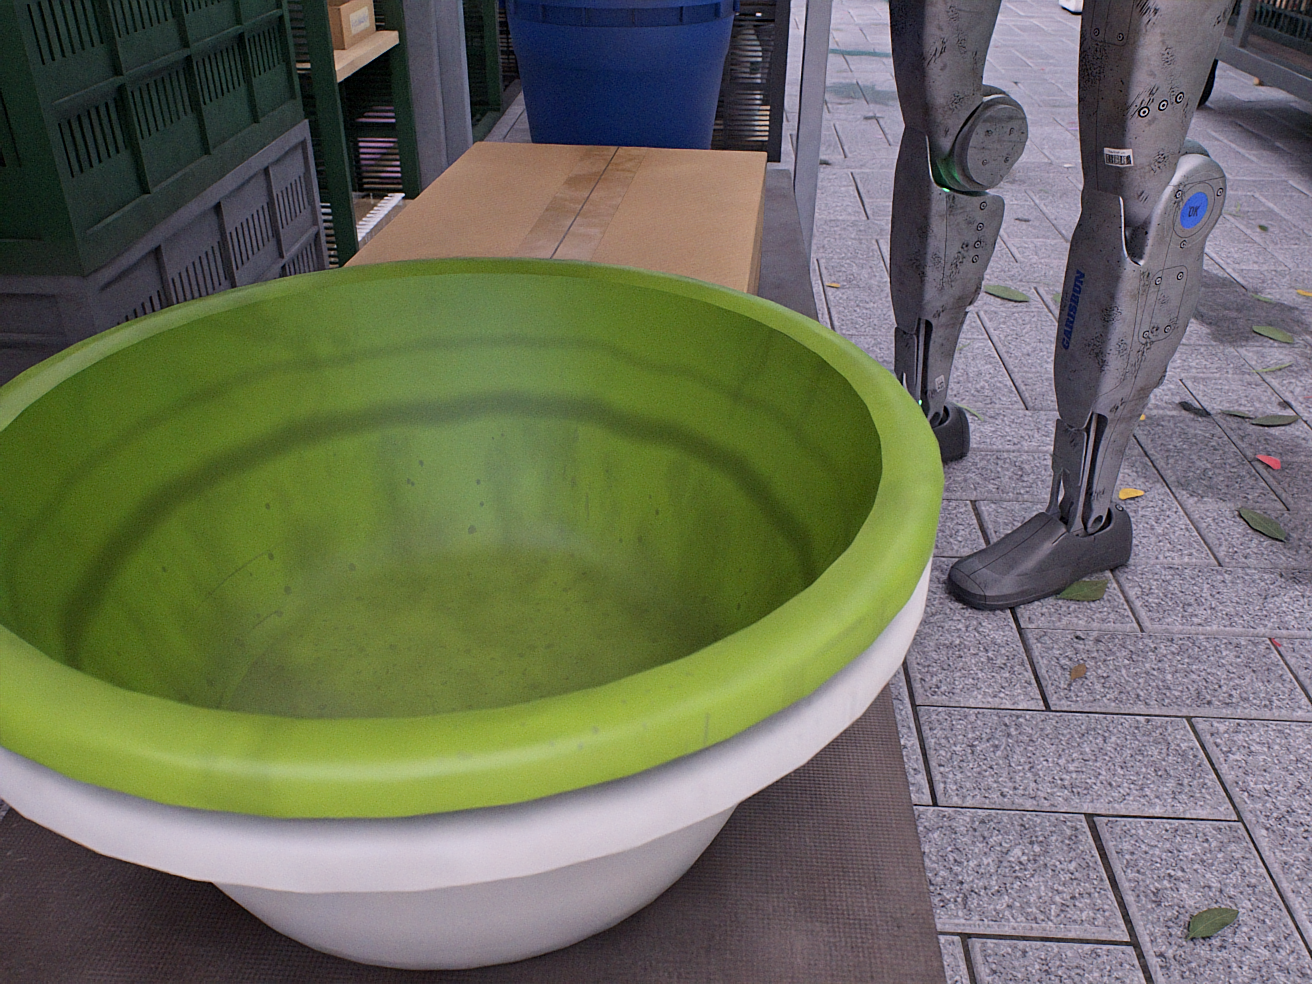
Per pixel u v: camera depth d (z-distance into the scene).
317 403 0.490
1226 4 0.786
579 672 0.453
